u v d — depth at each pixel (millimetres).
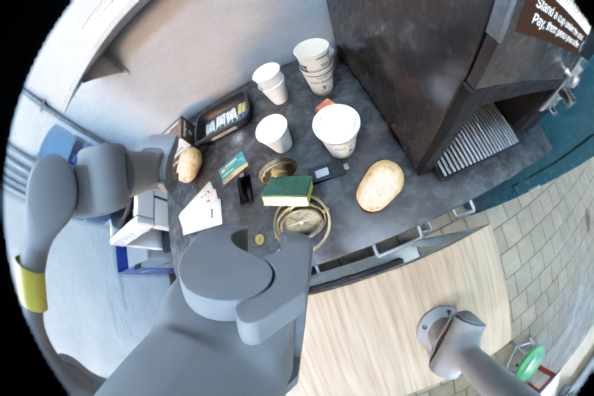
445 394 770
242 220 432
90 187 92
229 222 438
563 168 293
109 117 360
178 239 462
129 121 436
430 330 293
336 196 402
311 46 376
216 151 505
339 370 329
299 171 432
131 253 771
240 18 342
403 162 391
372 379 308
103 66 189
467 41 100
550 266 797
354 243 371
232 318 59
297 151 446
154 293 1117
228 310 58
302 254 105
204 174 494
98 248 733
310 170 414
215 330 53
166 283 1296
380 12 188
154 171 219
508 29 56
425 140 277
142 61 296
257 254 404
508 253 967
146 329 857
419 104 244
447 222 1141
